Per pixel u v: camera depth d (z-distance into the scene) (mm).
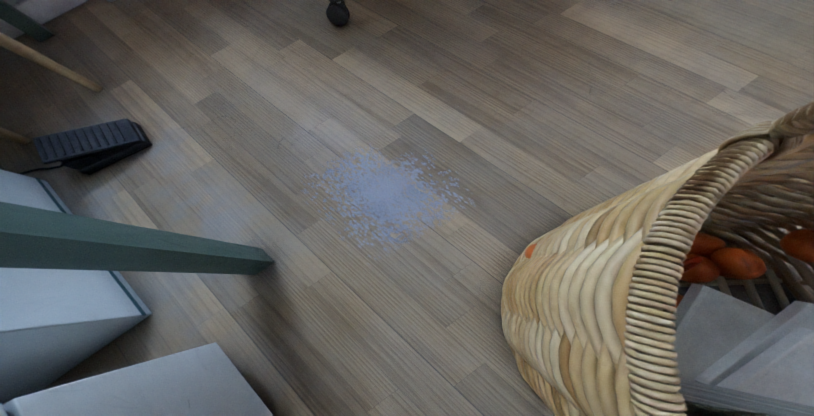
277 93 613
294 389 425
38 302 371
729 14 561
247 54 660
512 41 594
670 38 557
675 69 533
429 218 488
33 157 625
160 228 536
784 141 144
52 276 417
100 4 779
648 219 171
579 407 201
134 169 586
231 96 624
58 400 229
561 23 596
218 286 488
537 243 398
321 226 504
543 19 604
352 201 514
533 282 290
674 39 555
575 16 598
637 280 139
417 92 576
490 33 607
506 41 595
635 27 573
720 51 536
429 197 500
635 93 526
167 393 295
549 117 528
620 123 509
